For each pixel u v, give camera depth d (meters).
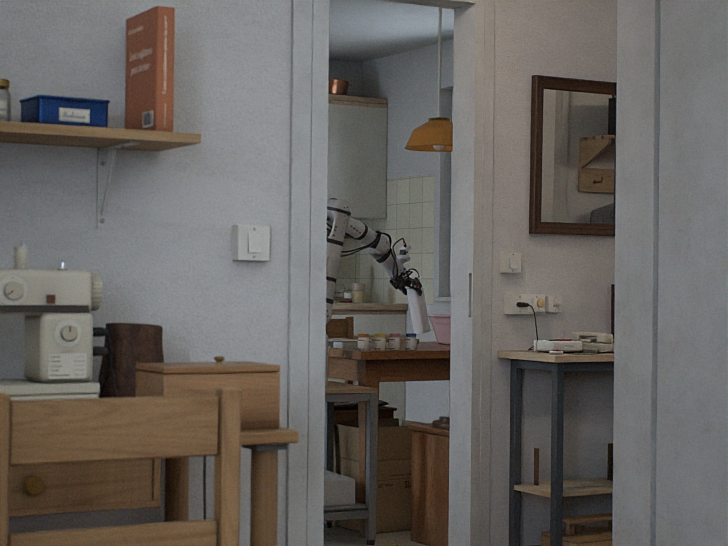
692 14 3.440
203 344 3.032
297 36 3.125
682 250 3.461
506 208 5.359
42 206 2.868
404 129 8.855
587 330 5.537
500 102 5.346
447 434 5.597
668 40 3.517
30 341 2.650
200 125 3.030
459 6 5.345
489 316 5.308
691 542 3.418
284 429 2.584
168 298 2.995
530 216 5.396
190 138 2.785
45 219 2.871
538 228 5.396
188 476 2.943
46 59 2.872
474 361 5.276
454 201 5.386
